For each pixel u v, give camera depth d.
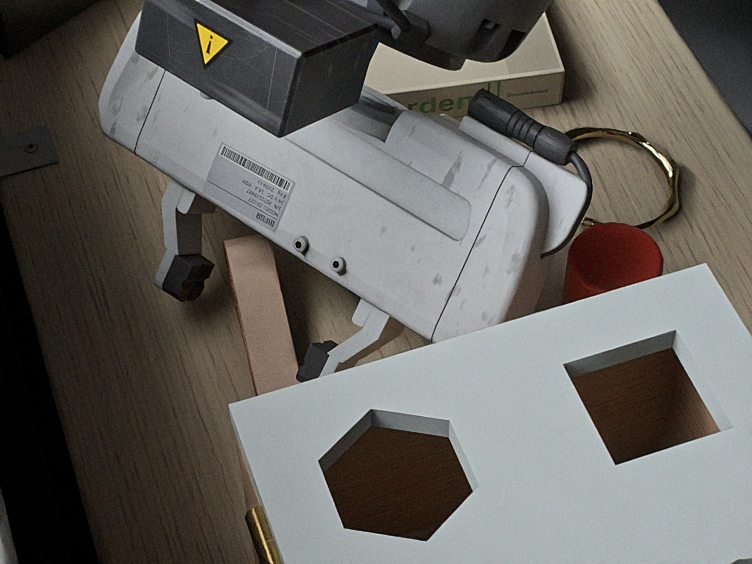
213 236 0.701
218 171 0.631
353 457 0.542
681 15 1.294
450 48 0.579
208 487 0.622
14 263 1.465
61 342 0.666
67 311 0.677
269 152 0.621
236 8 0.512
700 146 0.731
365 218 0.604
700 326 0.524
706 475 0.488
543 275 0.602
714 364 0.514
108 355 0.662
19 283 1.450
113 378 0.655
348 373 0.514
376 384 0.511
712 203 0.709
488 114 0.593
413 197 0.597
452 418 0.503
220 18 0.510
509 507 0.482
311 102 0.518
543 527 0.478
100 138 0.739
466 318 0.587
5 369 1.288
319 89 0.518
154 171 0.726
